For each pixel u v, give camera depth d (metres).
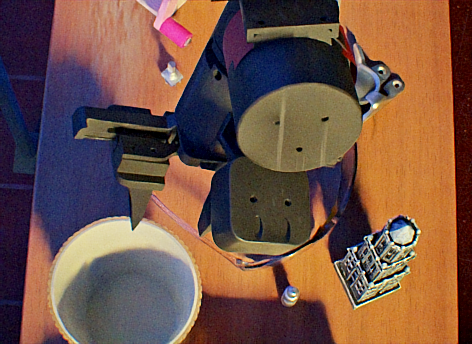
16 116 1.840
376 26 0.913
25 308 0.804
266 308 0.818
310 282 0.828
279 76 0.503
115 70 0.881
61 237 0.827
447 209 0.858
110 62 0.883
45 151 0.851
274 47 0.517
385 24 0.914
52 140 0.855
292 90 0.499
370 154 0.870
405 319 0.822
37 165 0.847
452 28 2.120
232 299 0.819
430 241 0.847
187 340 0.805
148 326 0.803
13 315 1.714
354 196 0.856
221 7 0.909
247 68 0.519
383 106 0.884
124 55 0.886
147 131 0.623
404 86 0.889
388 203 0.856
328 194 0.855
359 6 0.918
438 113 0.888
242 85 0.517
